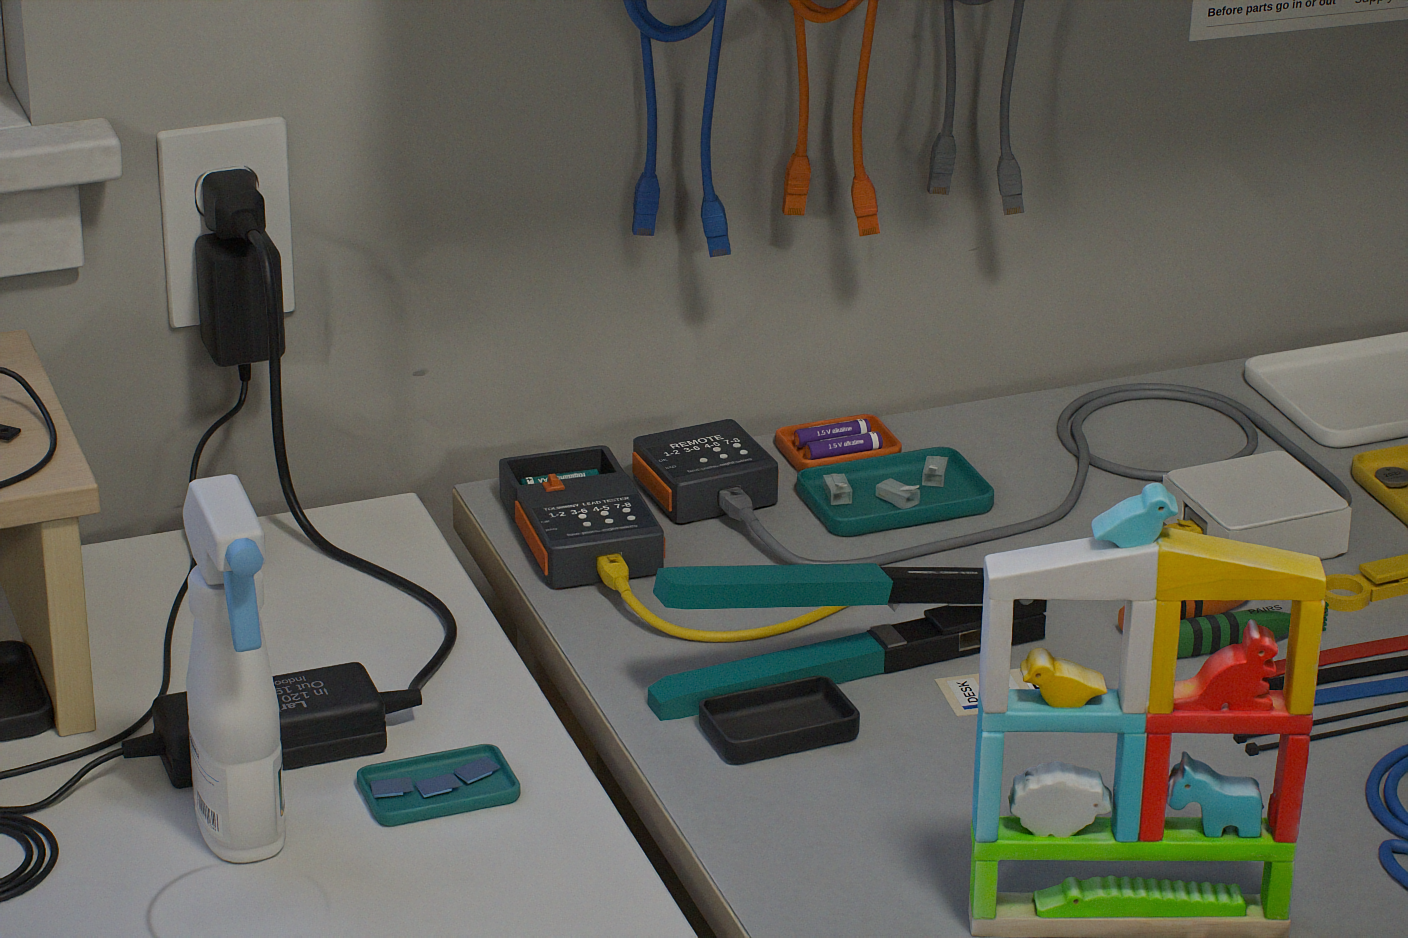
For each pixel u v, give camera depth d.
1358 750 1.672
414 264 1.929
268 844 1.578
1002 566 1.451
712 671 1.708
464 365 1.968
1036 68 2.014
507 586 1.830
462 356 1.965
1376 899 1.560
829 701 1.701
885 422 1.982
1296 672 1.466
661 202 1.966
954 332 2.074
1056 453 1.949
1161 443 1.961
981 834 1.504
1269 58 2.068
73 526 1.626
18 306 1.857
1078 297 2.095
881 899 1.557
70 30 1.800
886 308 2.050
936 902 1.555
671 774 1.648
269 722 1.550
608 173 1.946
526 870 1.575
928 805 1.626
